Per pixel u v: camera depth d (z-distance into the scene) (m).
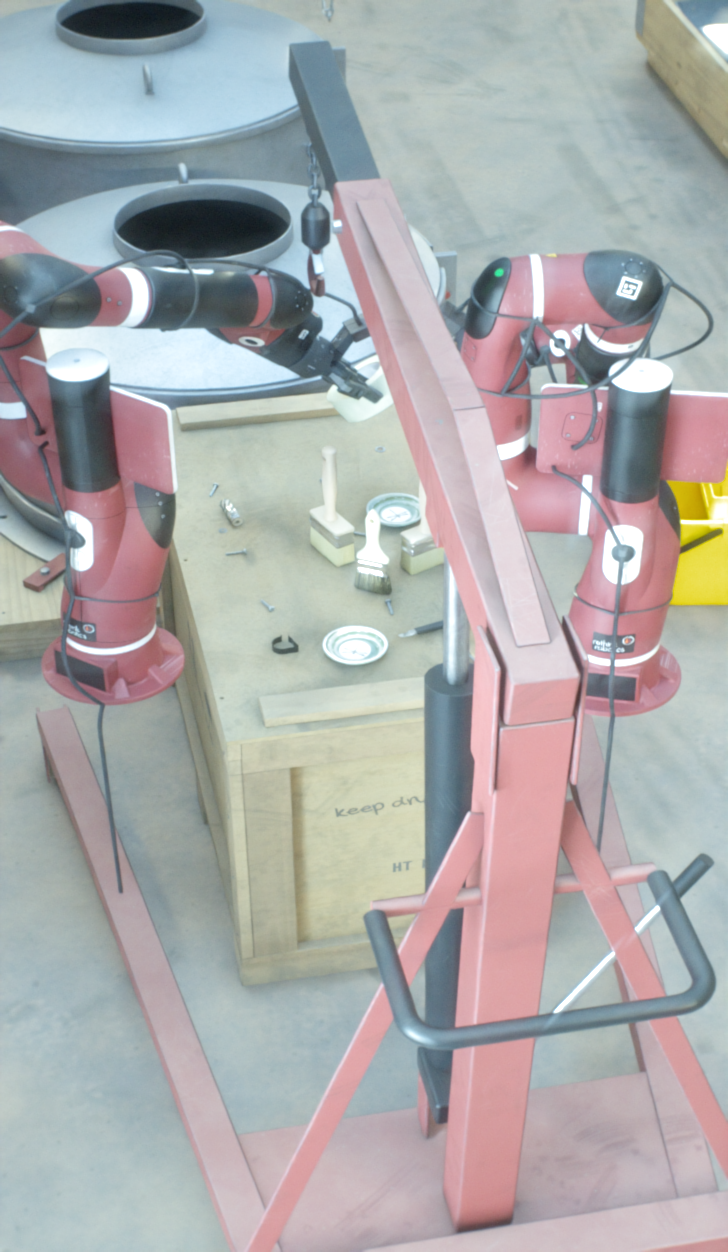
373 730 3.161
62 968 3.598
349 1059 2.550
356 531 3.539
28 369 2.961
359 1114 3.353
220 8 5.316
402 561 3.447
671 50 6.242
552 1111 3.150
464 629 2.510
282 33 5.244
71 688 3.198
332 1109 2.607
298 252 4.225
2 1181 3.250
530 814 2.294
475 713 2.248
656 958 3.391
